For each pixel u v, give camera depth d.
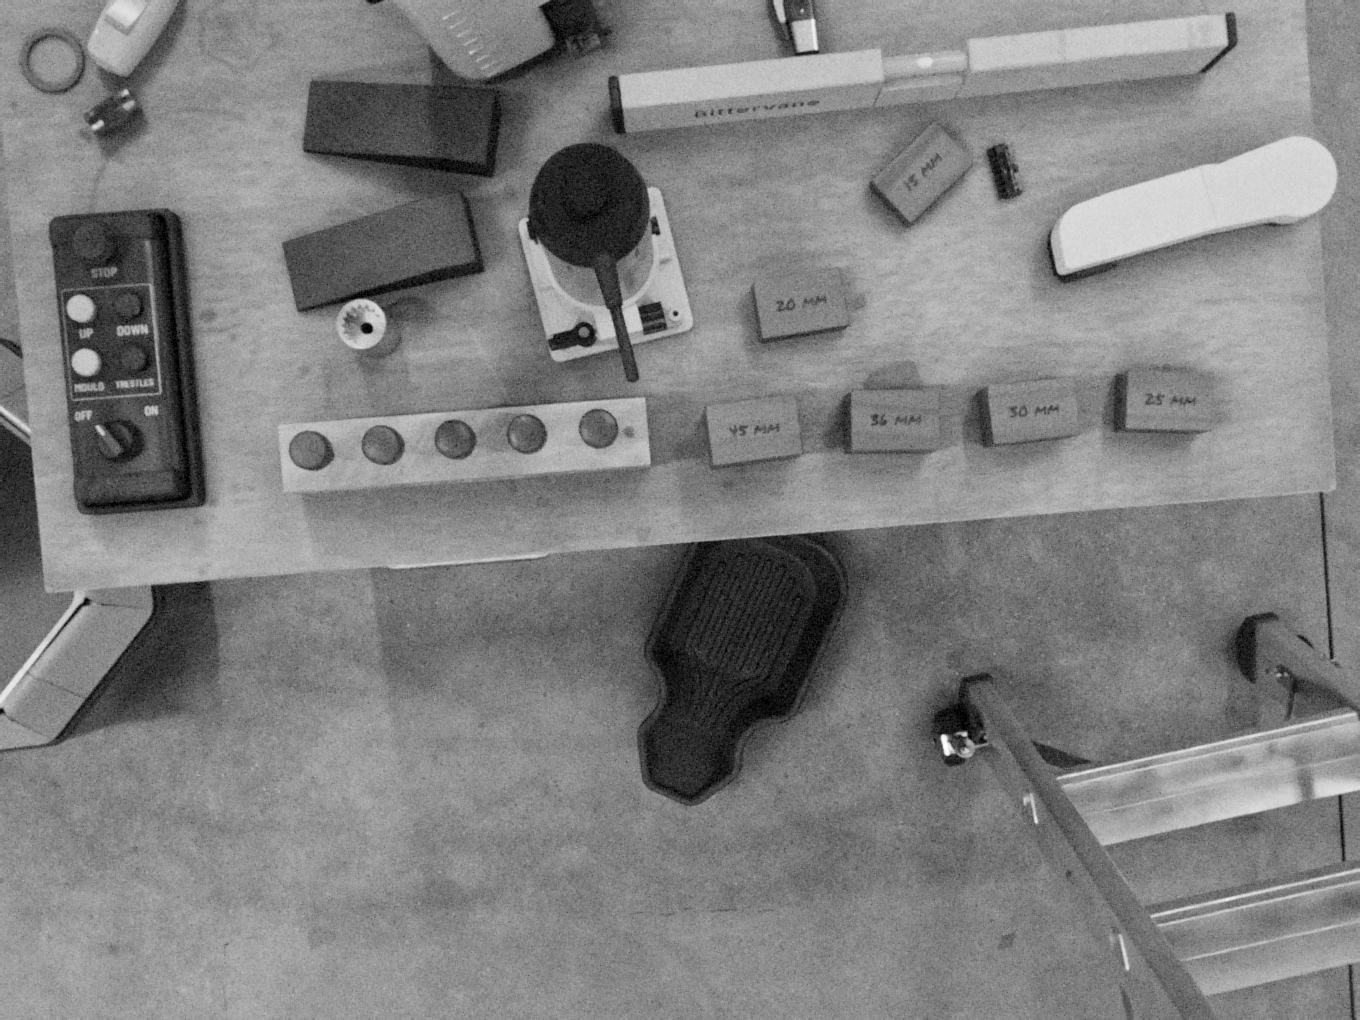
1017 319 0.873
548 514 0.868
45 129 0.851
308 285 0.852
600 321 0.806
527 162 0.861
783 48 0.863
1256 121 0.873
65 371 0.840
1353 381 1.729
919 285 0.870
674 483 0.870
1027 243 0.872
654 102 0.812
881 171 0.852
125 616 1.481
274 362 0.860
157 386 0.825
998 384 0.845
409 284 0.850
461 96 0.826
